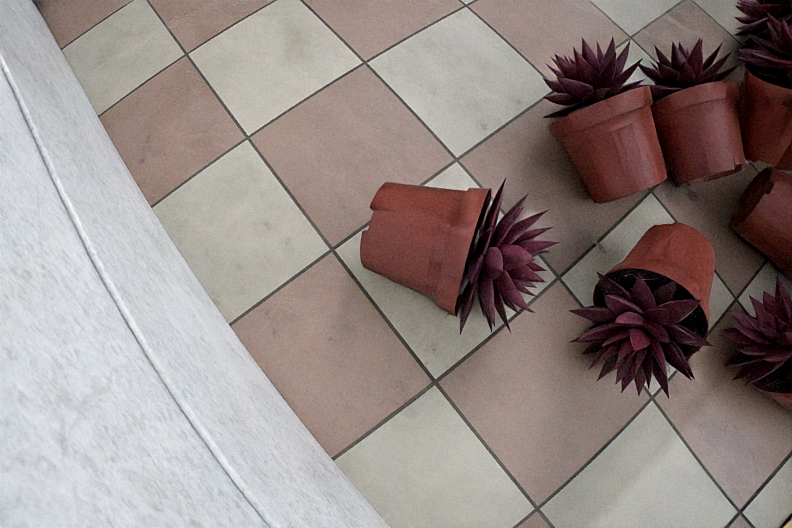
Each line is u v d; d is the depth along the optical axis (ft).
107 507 0.311
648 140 1.178
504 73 1.572
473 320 1.337
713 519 1.143
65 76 1.374
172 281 1.052
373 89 1.556
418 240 1.116
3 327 0.342
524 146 1.490
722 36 1.648
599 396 1.265
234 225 1.426
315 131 1.513
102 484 0.326
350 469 1.224
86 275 0.598
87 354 0.458
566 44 1.614
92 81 1.606
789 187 1.168
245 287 1.372
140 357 0.592
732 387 1.253
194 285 1.250
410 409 1.270
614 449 1.219
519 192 1.445
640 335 1.016
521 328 1.327
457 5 1.666
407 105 1.536
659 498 1.169
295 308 1.353
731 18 1.678
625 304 1.074
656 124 1.370
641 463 1.202
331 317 1.345
